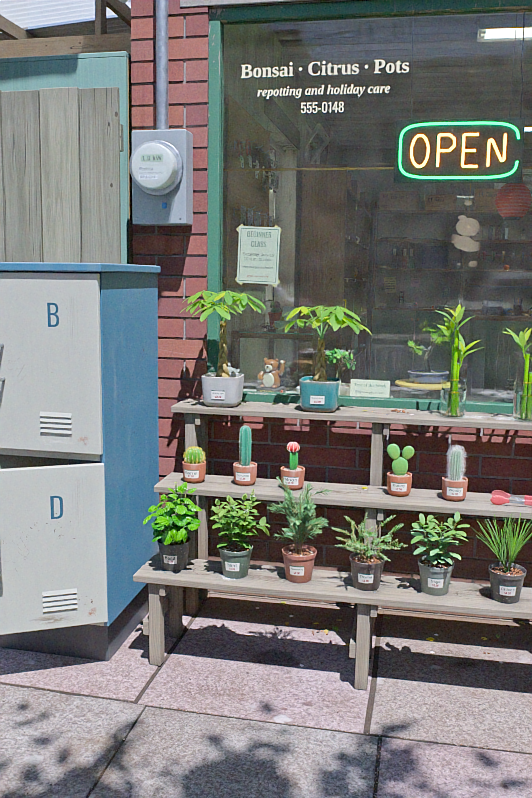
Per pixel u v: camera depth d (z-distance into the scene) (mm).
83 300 2137
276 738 1987
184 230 2713
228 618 2691
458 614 2732
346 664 2380
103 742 1957
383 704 2156
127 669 2328
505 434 2608
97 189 2629
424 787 1799
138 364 2457
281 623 2658
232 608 2773
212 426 2813
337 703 2159
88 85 2731
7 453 2282
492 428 2395
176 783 1801
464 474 2657
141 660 2385
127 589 2451
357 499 2333
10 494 2132
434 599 2157
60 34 5216
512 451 2612
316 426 2735
